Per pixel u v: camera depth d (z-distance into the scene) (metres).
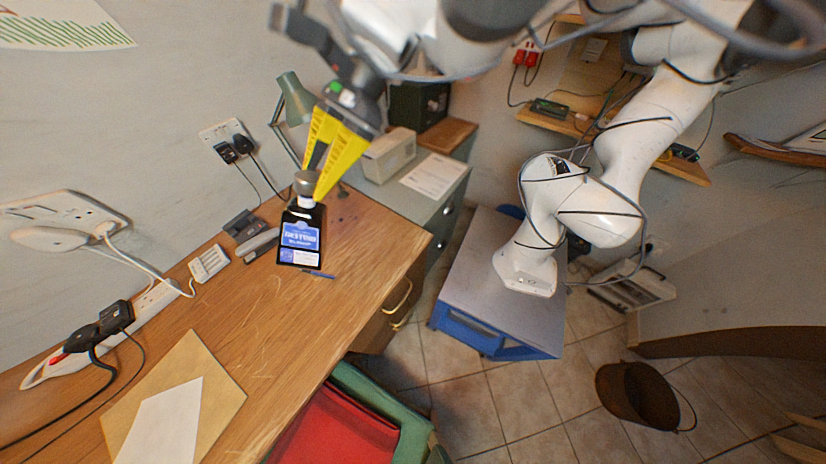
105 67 0.306
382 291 0.525
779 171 0.582
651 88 0.281
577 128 0.755
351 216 0.694
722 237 0.788
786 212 0.626
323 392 0.499
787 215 0.628
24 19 0.254
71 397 0.330
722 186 0.693
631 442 0.754
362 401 0.548
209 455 0.292
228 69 0.473
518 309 0.555
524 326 0.525
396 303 0.701
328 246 0.612
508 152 1.222
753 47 0.121
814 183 0.561
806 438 0.764
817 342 0.489
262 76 0.551
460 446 0.780
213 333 0.432
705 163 0.688
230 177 0.606
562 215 0.374
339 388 0.557
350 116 0.235
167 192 0.472
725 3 0.186
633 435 0.769
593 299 1.218
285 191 0.774
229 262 0.557
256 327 0.451
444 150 0.991
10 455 0.291
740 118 0.566
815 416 0.811
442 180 0.861
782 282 0.568
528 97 0.960
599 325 1.112
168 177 0.462
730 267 0.717
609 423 0.806
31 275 0.334
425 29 0.203
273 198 0.747
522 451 0.761
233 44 0.454
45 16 0.260
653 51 0.262
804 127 0.513
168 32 0.348
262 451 0.305
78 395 0.331
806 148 0.495
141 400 0.328
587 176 0.347
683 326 0.792
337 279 0.543
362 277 0.549
